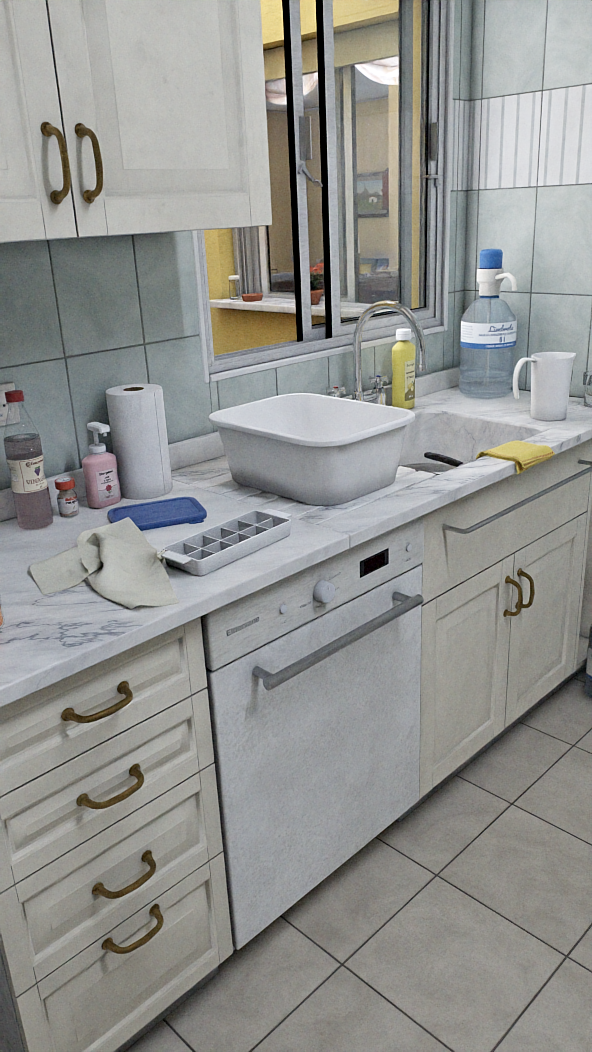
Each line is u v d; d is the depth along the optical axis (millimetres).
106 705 1258
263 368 2106
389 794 1893
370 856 1982
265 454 1716
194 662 1363
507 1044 1527
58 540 1558
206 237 3477
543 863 1938
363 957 1717
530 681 2325
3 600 1321
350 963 1704
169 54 1359
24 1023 1279
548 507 2151
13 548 1529
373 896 1867
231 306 3403
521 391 2593
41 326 1655
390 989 1644
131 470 1738
